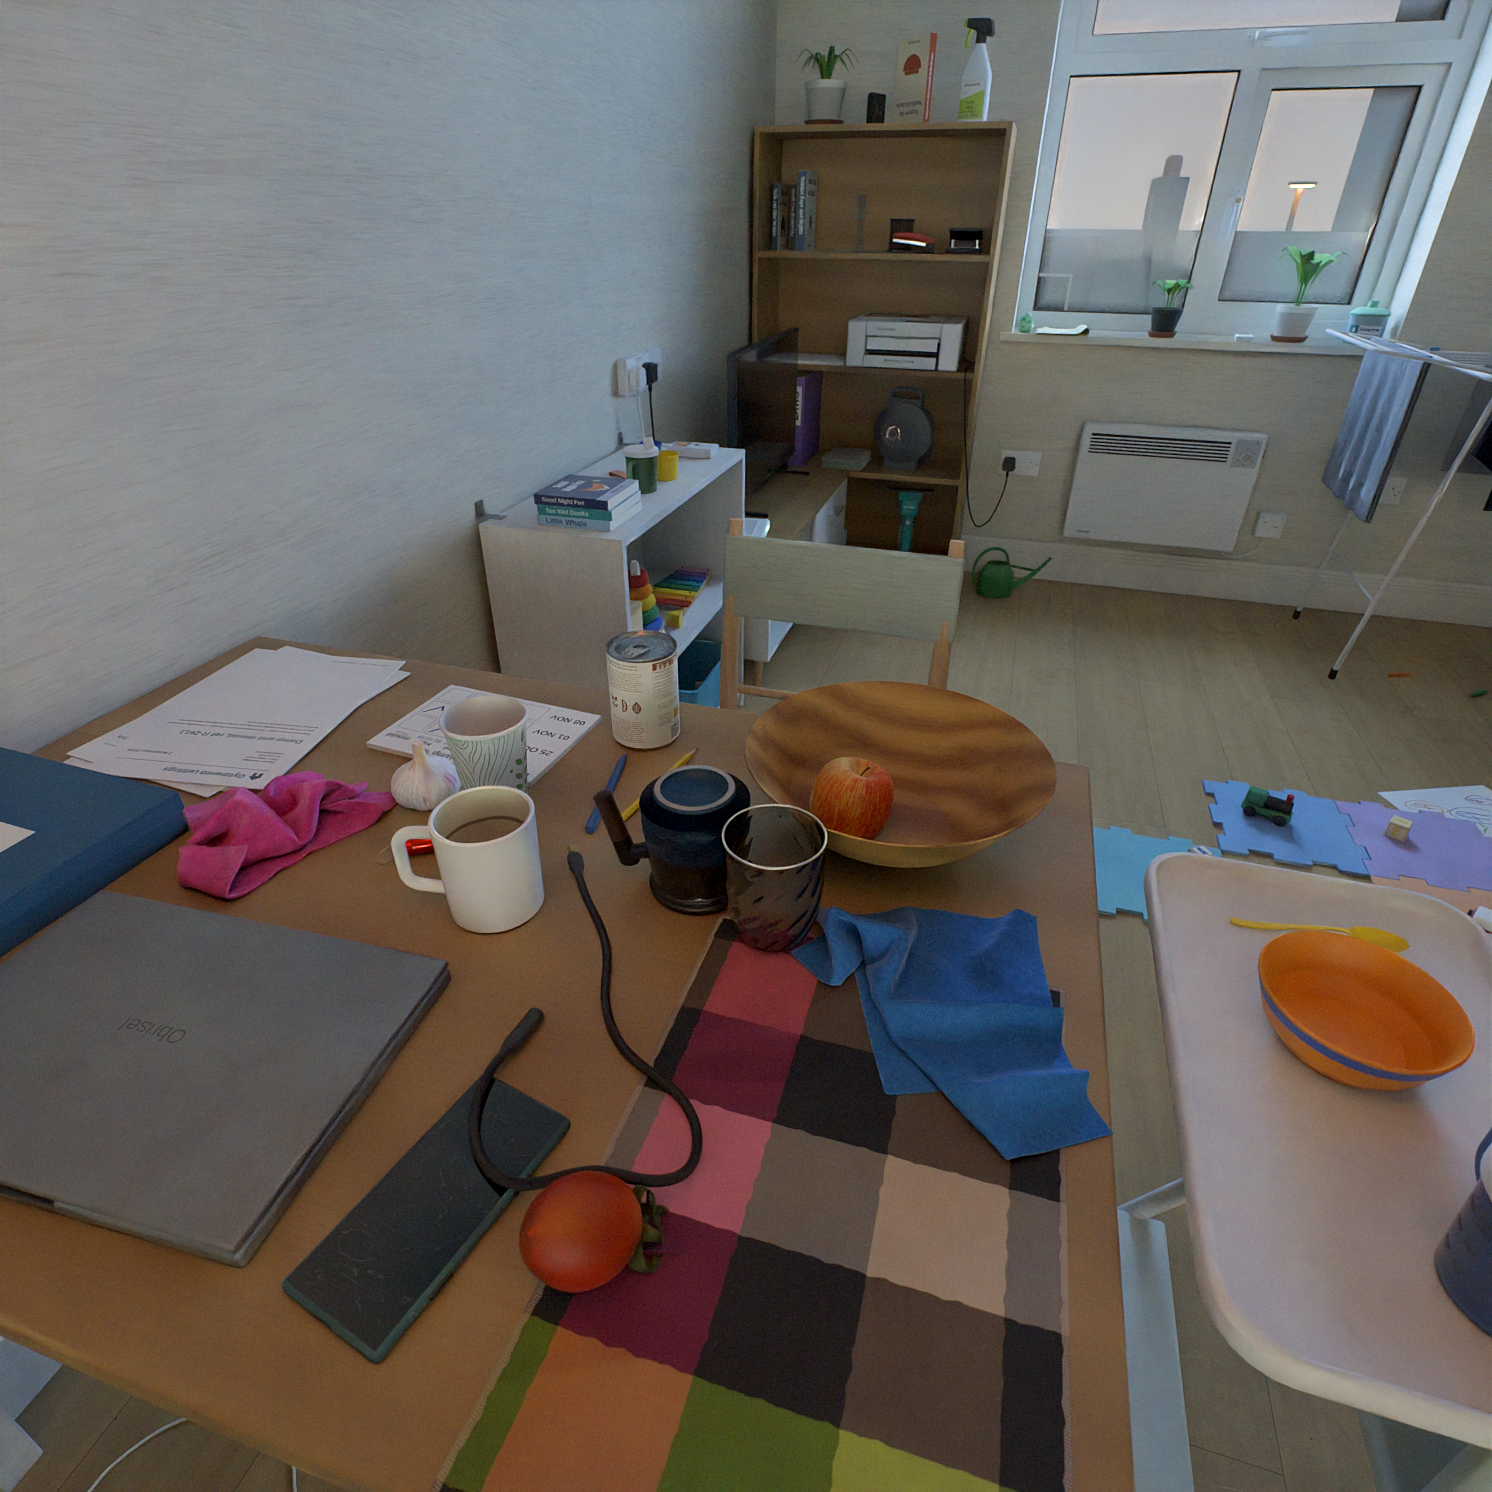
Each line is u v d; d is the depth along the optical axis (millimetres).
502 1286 472
